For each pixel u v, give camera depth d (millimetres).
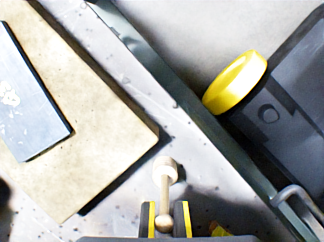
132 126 294
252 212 341
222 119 1141
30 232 355
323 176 958
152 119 331
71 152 300
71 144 299
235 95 930
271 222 342
